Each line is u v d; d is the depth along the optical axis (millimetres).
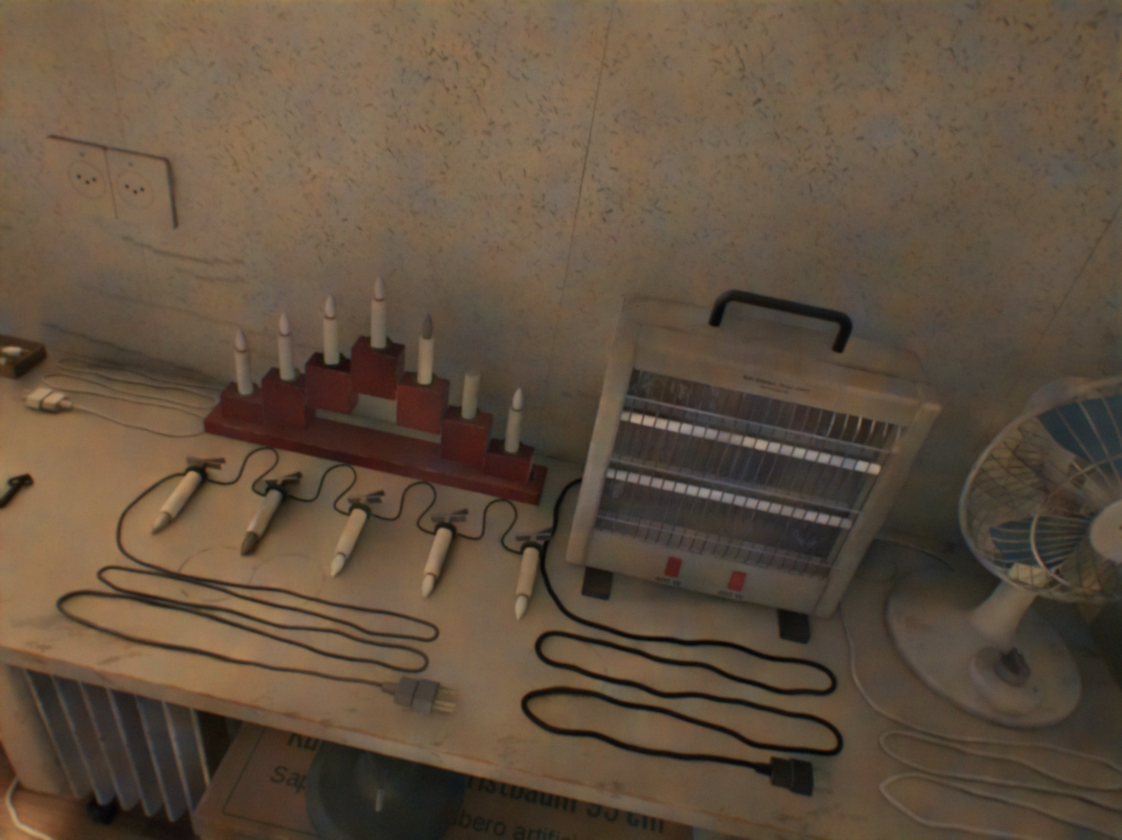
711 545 862
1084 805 757
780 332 776
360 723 717
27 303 1077
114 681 728
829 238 852
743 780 726
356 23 803
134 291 1037
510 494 977
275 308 1018
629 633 837
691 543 860
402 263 952
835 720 793
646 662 817
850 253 858
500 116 834
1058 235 812
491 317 975
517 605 841
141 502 892
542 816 1082
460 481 978
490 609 844
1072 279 835
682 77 784
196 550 849
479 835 1049
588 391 1014
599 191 863
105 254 1011
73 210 982
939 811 729
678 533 832
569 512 983
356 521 892
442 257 939
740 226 860
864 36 738
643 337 729
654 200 859
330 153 887
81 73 879
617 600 879
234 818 1021
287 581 834
